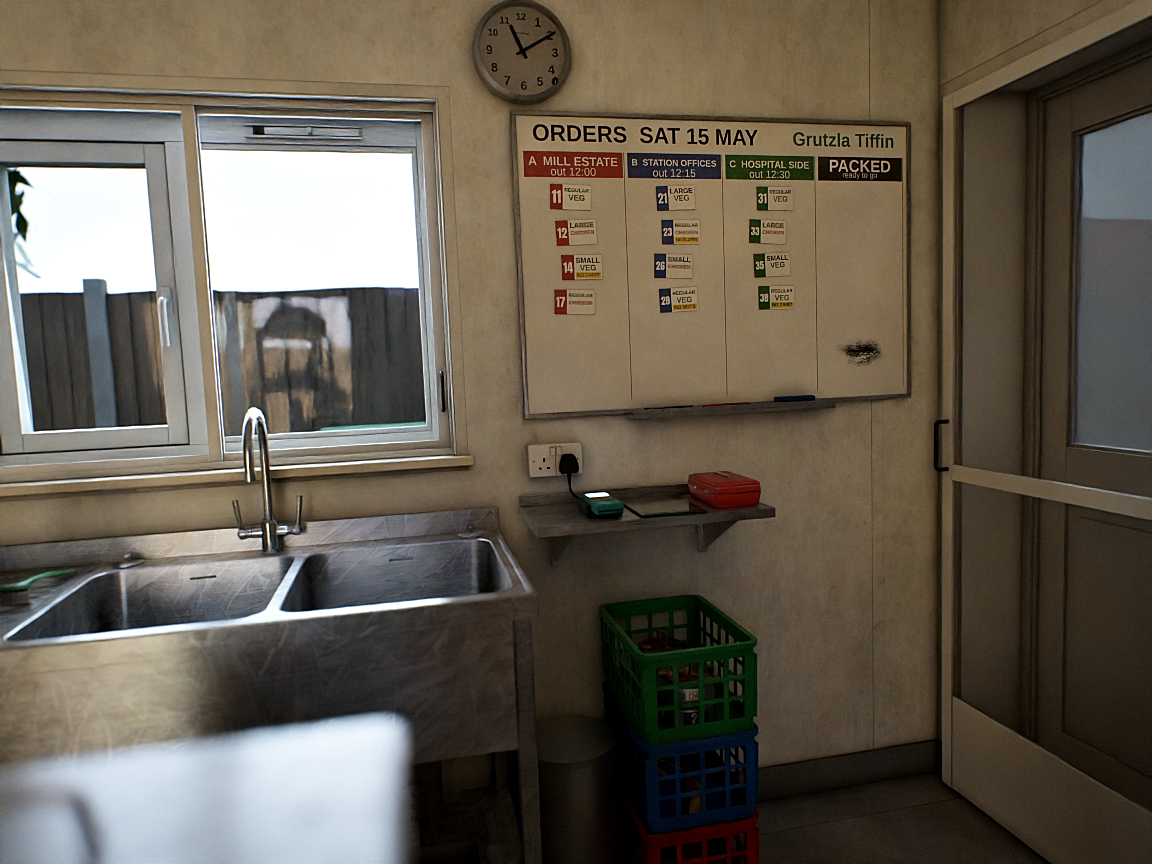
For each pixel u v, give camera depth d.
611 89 2.057
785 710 2.317
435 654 1.434
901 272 2.275
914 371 2.322
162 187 2.005
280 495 1.955
